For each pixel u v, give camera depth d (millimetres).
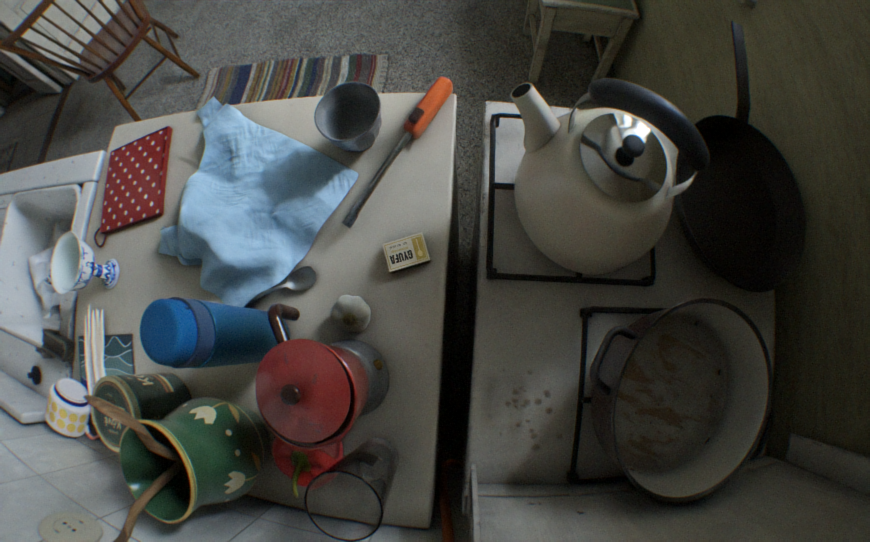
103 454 425
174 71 1643
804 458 330
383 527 437
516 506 378
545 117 380
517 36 1523
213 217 468
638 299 488
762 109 538
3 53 1147
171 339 271
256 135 537
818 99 382
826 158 385
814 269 424
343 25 1594
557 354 483
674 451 409
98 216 555
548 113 380
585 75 1469
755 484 331
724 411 404
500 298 501
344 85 466
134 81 1669
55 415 401
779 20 429
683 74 834
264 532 369
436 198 514
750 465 399
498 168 532
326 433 309
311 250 512
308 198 511
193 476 285
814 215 424
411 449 458
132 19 1116
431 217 510
